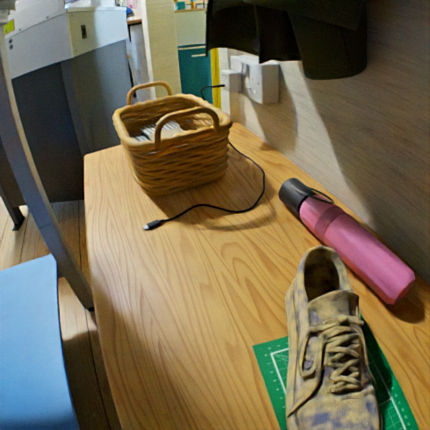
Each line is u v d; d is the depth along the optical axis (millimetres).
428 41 213
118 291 350
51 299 596
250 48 389
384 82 308
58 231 656
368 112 357
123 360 276
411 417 188
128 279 365
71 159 1005
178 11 1986
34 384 424
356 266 328
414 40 232
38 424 355
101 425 557
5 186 1057
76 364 694
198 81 2037
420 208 319
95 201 508
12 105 444
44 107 861
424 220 316
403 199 345
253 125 701
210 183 530
